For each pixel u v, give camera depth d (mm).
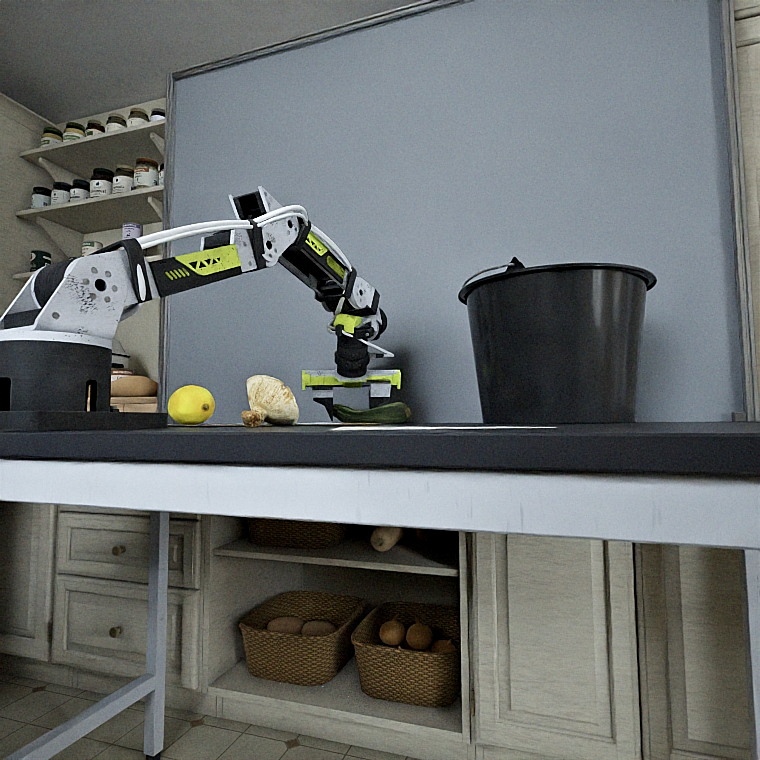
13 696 1638
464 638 1241
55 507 1667
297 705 1364
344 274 876
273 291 1340
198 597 1476
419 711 1320
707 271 1014
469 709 1226
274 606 1726
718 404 992
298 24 1971
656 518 244
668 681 1087
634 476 248
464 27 1219
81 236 2492
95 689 1661
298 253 851
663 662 1089
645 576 1111
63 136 2313
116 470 354
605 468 244
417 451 275
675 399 1017
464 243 1181
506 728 1177
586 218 1097
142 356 2341
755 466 224
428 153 1226
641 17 1089
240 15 1925
